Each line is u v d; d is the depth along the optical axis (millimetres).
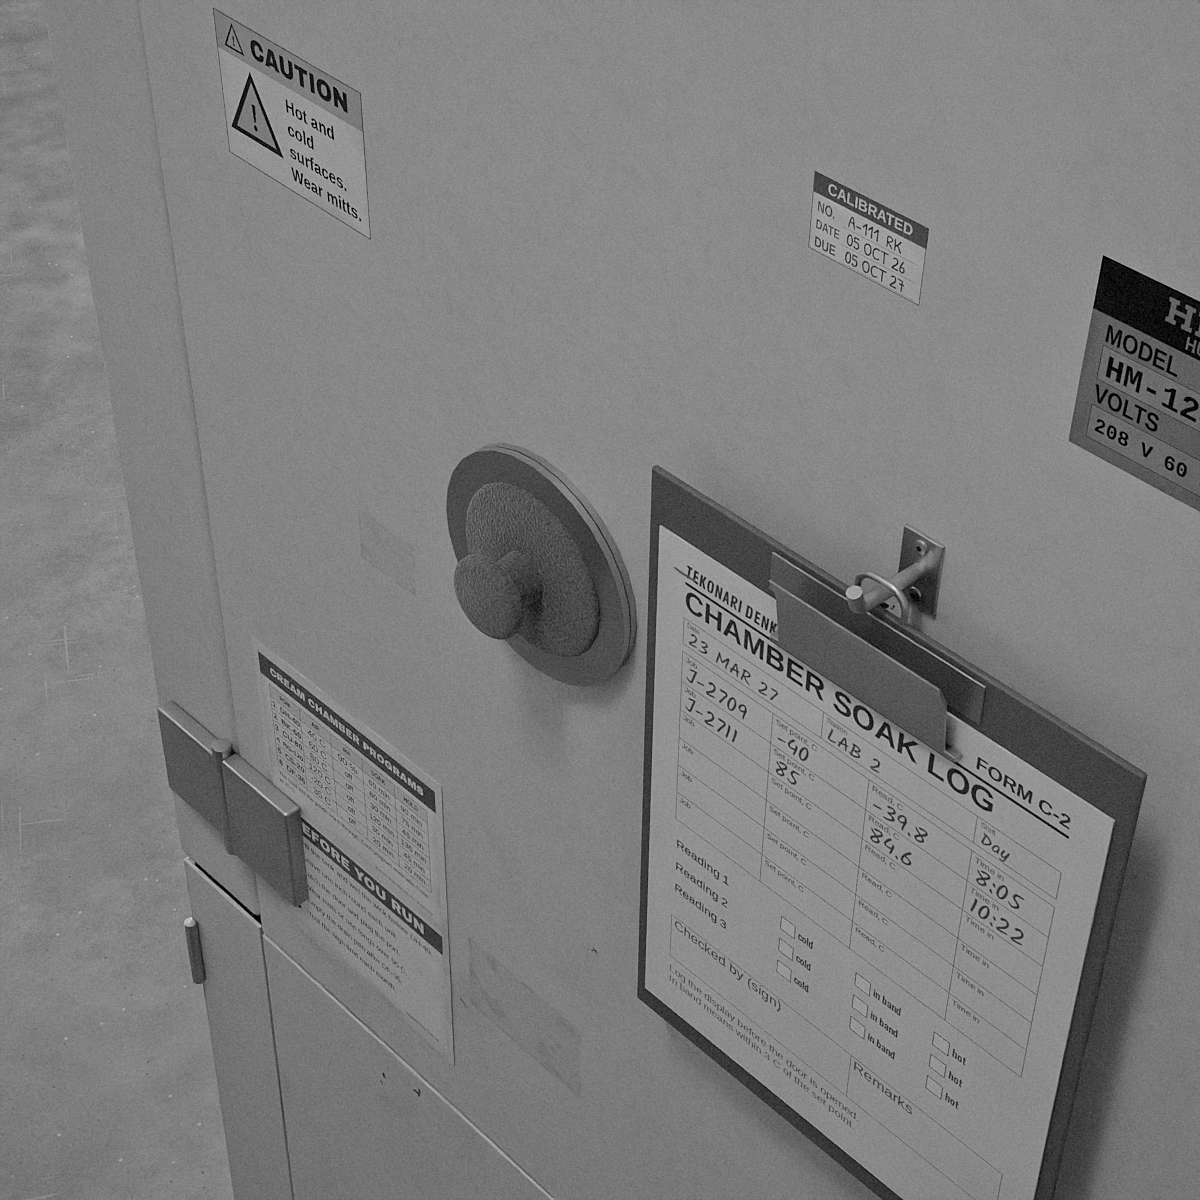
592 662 1019
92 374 3147
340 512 1144
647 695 969
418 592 1123
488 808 1173
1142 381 718
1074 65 683
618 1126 1230
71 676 2699
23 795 2556
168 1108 2245
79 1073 2276
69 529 2900
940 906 882
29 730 2632
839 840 912
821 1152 1083
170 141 1098
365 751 1246
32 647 2736
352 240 1020
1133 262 700
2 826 2521
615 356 915
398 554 1120
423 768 1207
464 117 916
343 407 1094
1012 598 808
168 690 1418
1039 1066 883
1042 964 852
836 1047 985
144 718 2647
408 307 1011
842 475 845
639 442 929
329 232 1031
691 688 940
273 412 1148
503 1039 1287
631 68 828
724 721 933
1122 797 778
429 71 919
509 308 954
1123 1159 912
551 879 1158
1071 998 849
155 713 2653
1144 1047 870
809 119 773
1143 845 818
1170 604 754
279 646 1268
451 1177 1435
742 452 883
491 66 888
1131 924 842
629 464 942
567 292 919
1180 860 807
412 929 1307
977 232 741
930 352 781
